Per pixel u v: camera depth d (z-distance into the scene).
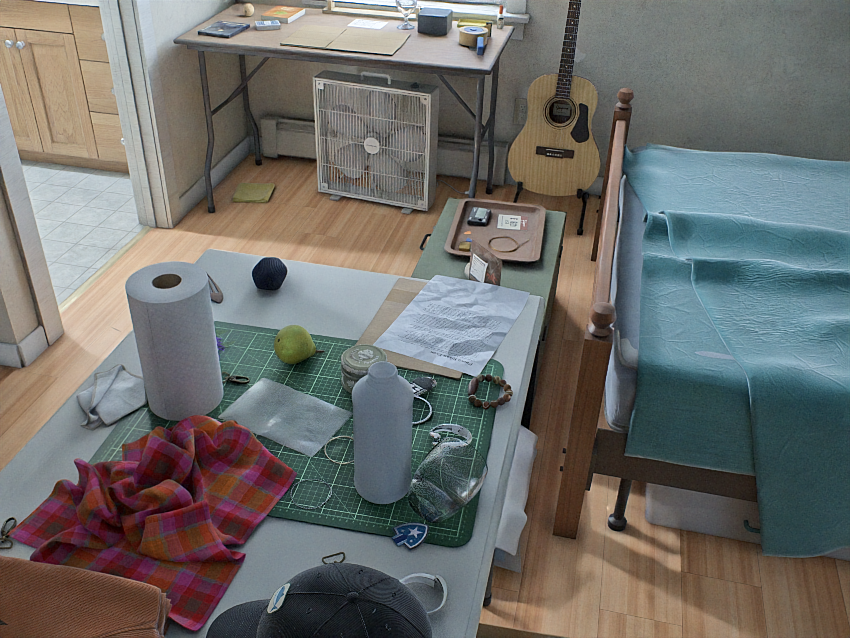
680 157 2.893
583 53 3.537
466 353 1.548
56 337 2.806
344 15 3.518
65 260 3.242
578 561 2.095
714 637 1.923
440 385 1.473
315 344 1.564
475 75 3.032
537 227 2.783
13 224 2.529
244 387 1.454
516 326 1.636
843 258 2.320
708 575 2.069
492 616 1.954
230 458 1.290
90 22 3.454
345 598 0.945
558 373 2.731
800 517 1.987
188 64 3.435
